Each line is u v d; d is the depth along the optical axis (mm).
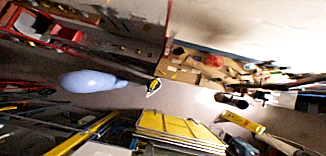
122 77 1720
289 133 1906
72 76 801
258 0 423
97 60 1859
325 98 1814
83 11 747
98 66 1849
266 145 1862
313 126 1944
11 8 910
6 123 898
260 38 652
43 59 1812
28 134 914
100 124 1249
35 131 925
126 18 766
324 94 1568
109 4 653
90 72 933
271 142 1578
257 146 1852
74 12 764
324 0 369
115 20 833
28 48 1818
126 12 694
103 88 1125
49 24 1179
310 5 396
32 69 1786
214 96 1904
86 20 797
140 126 1077
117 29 994
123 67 1871
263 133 1752
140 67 1887
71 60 1835
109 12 741
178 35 856
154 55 1104
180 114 1839
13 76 1758
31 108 1379
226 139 1836
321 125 1954
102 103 1789
